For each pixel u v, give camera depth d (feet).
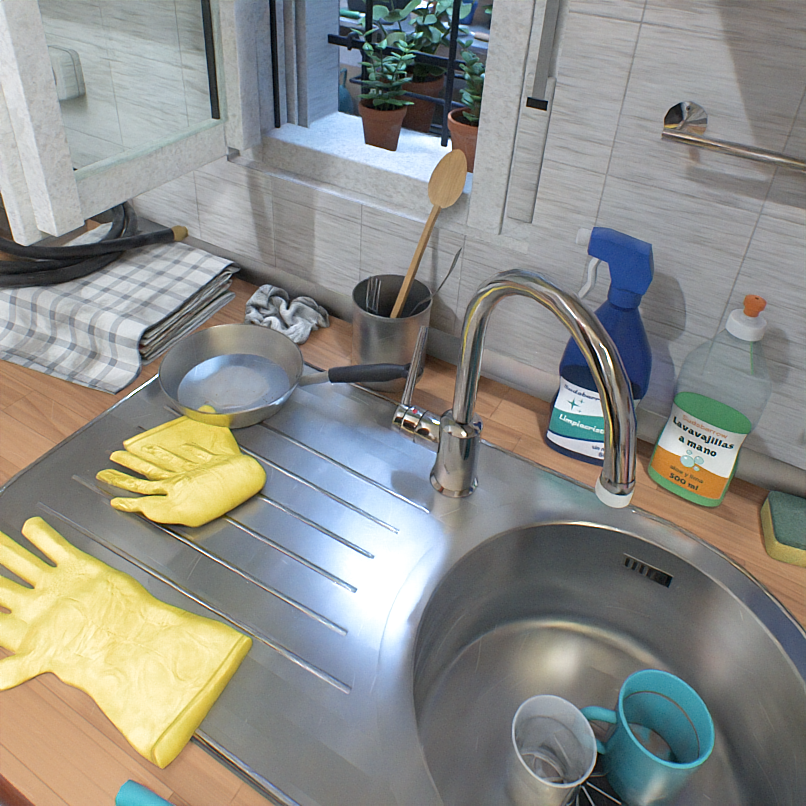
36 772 1.617
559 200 2.471
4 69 1.979
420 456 2.519
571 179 2.413
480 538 2.231
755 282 2.250
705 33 2.008
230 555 2.126
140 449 2.421
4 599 1.939
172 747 1.638
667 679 2.088
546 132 2.449
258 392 2.730
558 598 2.504
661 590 2.323
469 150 3.126
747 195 2.145
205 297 3.112
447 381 2.897
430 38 3.627
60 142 2.142
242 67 2.777
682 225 2.288
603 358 1.588
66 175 2.197
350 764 1.663
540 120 2.437
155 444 2.442
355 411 2.698
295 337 3.030
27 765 1.628
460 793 2.058
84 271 3.040
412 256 2.923
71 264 3.073
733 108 2.058
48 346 2.893
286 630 1.935
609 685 2.354
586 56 2.205
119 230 3.334
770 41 1.936
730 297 2.313
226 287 3.269
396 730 1.732
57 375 2.768
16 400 2.650
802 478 2.449
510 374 2.889
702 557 2.221
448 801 2.037
